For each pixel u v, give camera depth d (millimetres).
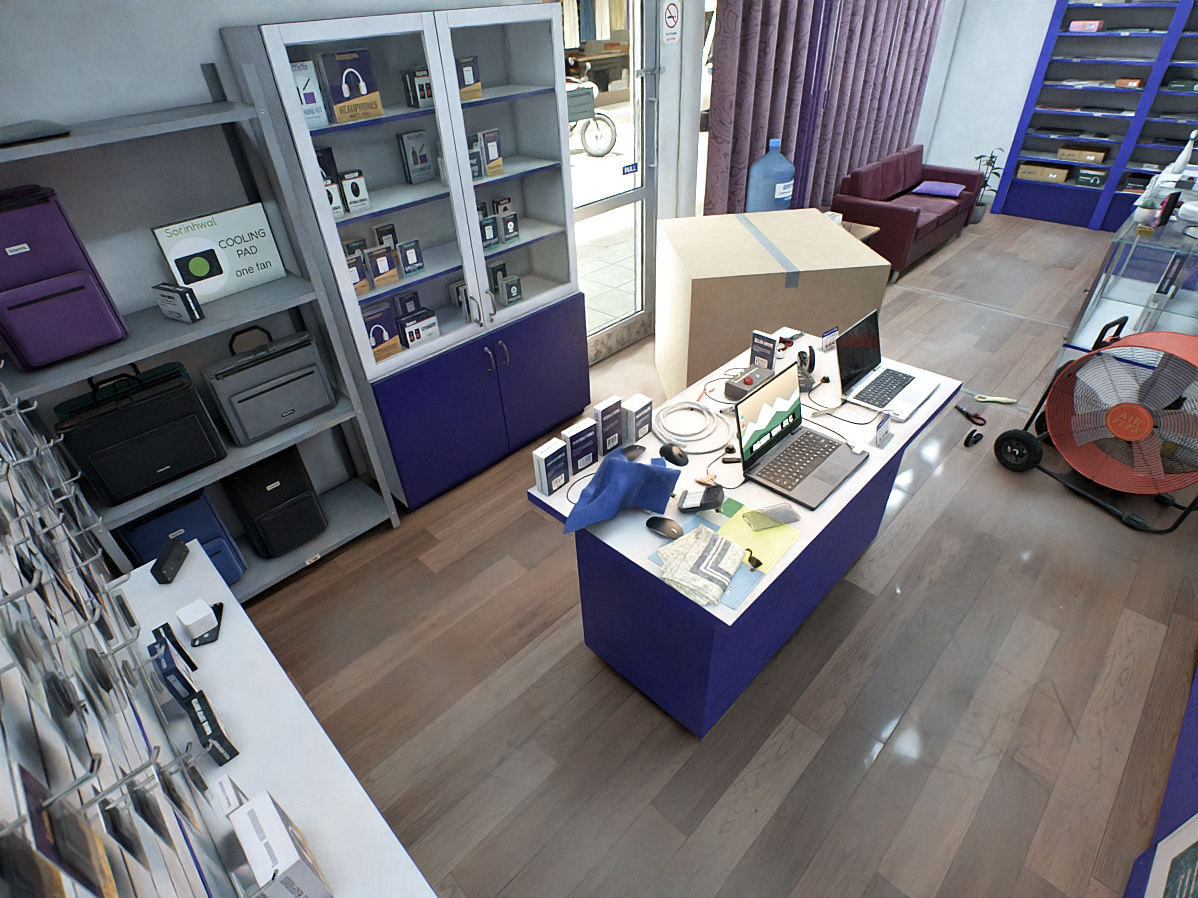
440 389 2682
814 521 1594
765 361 2209
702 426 1970
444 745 1990
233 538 2699
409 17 2010
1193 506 2373
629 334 4135
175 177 2028
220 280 2128
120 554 2028
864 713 1994
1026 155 5708
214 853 1278
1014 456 2880
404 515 2912
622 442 1924
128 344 1877
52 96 1738
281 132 1964
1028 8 5395
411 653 2285
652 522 1604
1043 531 2591
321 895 1194
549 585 2514
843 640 2224
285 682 1639
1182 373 2260
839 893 1597
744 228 3187
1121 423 2498
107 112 1839
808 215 3311
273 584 2502
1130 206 5312
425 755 1967
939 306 4417
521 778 1891
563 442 1702
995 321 4180
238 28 1845
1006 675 2068
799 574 1925
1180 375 2362
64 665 1003
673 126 3611
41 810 378
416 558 2682
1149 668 2052
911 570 2465
